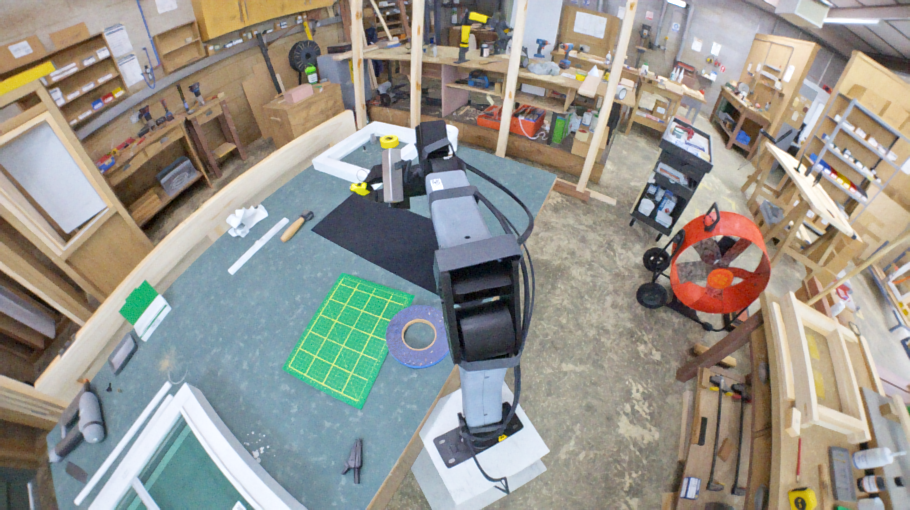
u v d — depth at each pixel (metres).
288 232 0.807
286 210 0.913
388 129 1.238
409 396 0.545
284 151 1.174
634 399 1.291
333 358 0.583
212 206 0.922
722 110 4.651
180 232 0.809
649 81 2.973
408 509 0.944
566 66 2.351
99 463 0.257
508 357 0.328
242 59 2.453
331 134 1.400
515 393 0.351
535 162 2.775
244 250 0.782
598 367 1.427
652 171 1.803
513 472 0.498
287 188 1.001
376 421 0.504
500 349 0.307
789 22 2.682
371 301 0.689
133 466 0.266
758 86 3.432
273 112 2.409
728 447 0.845
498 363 0.313
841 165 1.876
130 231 1.163
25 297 0.734
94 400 0.332
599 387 1.350
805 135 3.490
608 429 1.195
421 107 3.079
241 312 0.637
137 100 1.480
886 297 1.397
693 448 0.901
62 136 0.553
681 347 1.481
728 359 1.302
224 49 2.101
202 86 2.157
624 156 3.037
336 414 0.504
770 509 0.339
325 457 0.441
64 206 0.722
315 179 1.039
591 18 2.968
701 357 1.186
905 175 1.215
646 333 1.559
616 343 1.521
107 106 1.244
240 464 0.354
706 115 5.148
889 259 1.625
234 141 2.609
